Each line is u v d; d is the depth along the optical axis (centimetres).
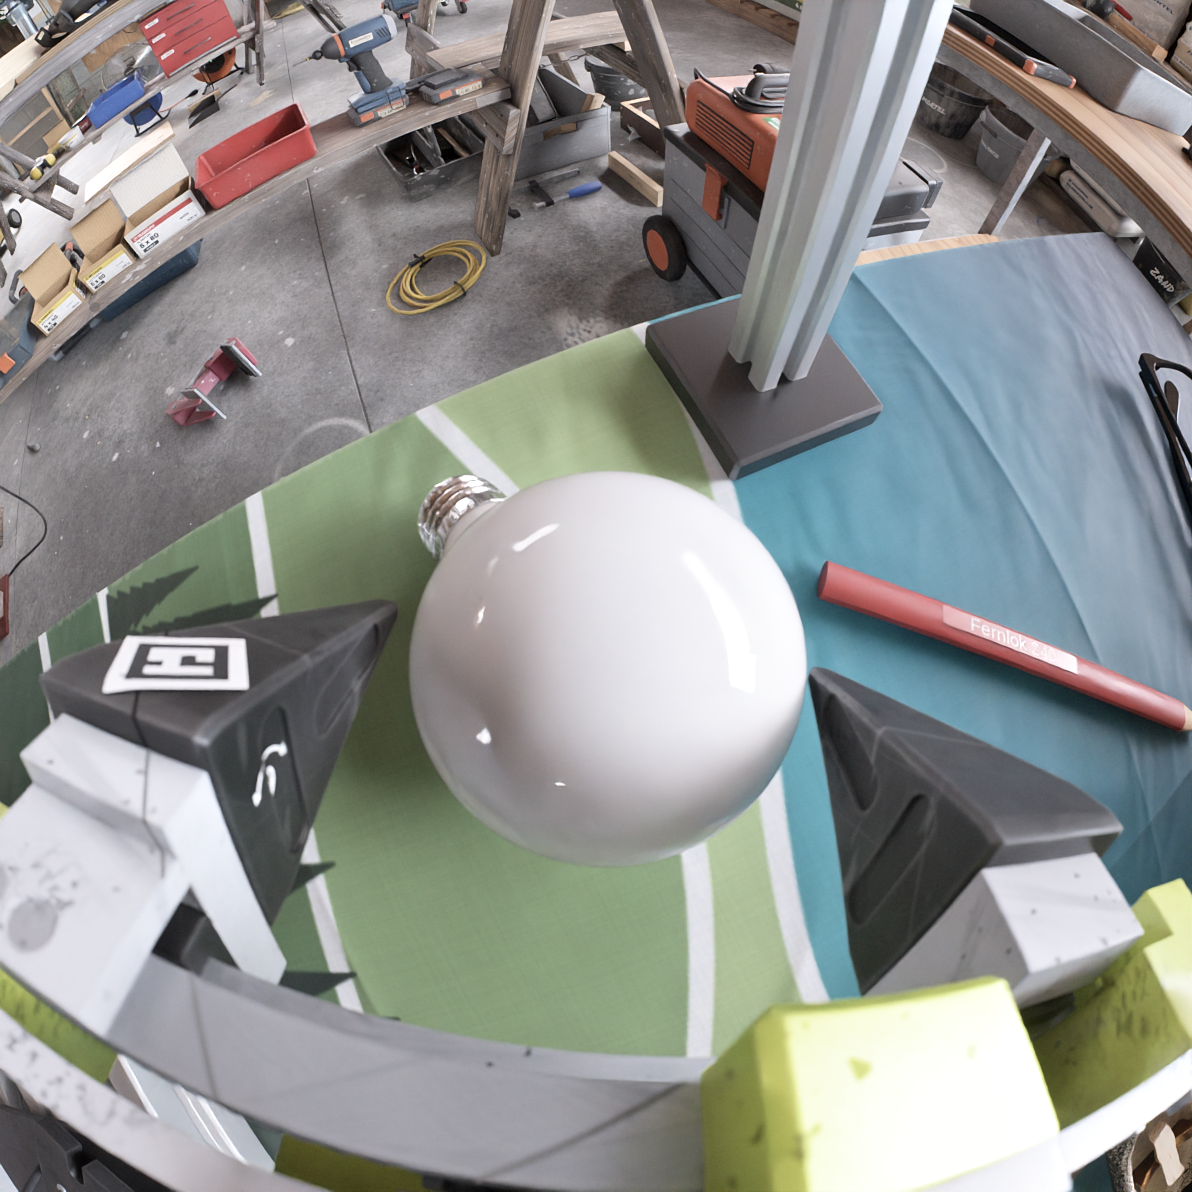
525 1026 12.9
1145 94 19.0
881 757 7.2
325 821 14.8
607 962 13.4
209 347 118.5
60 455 114.3
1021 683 14.8
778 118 66.0
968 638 14.5
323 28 204.0
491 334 111.8
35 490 111.9
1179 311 115.2
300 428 108.2
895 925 5.7
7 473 115.7
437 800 14.9
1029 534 16.1
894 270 19.7
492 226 113.0
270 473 105.6
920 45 5.6
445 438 18.0
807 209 10.0
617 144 132.3
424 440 18.0
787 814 14.3
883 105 7.3
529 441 17.8
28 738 15.7
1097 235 21.4
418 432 18.1
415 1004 13.1
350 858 14.4
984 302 19.2
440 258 120.2
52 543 106.0
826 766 8.9
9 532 108.9
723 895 13.8
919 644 15.4
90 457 112.5
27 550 106.3
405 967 13.5
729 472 16.7
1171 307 115.5
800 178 10.0
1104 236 21.4
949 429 17.4
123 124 204.3
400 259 121.2
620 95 131.6
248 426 109.6
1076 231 124.4
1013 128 117.9
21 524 109.1
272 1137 11.3
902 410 17.6
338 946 13.7
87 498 108.7
